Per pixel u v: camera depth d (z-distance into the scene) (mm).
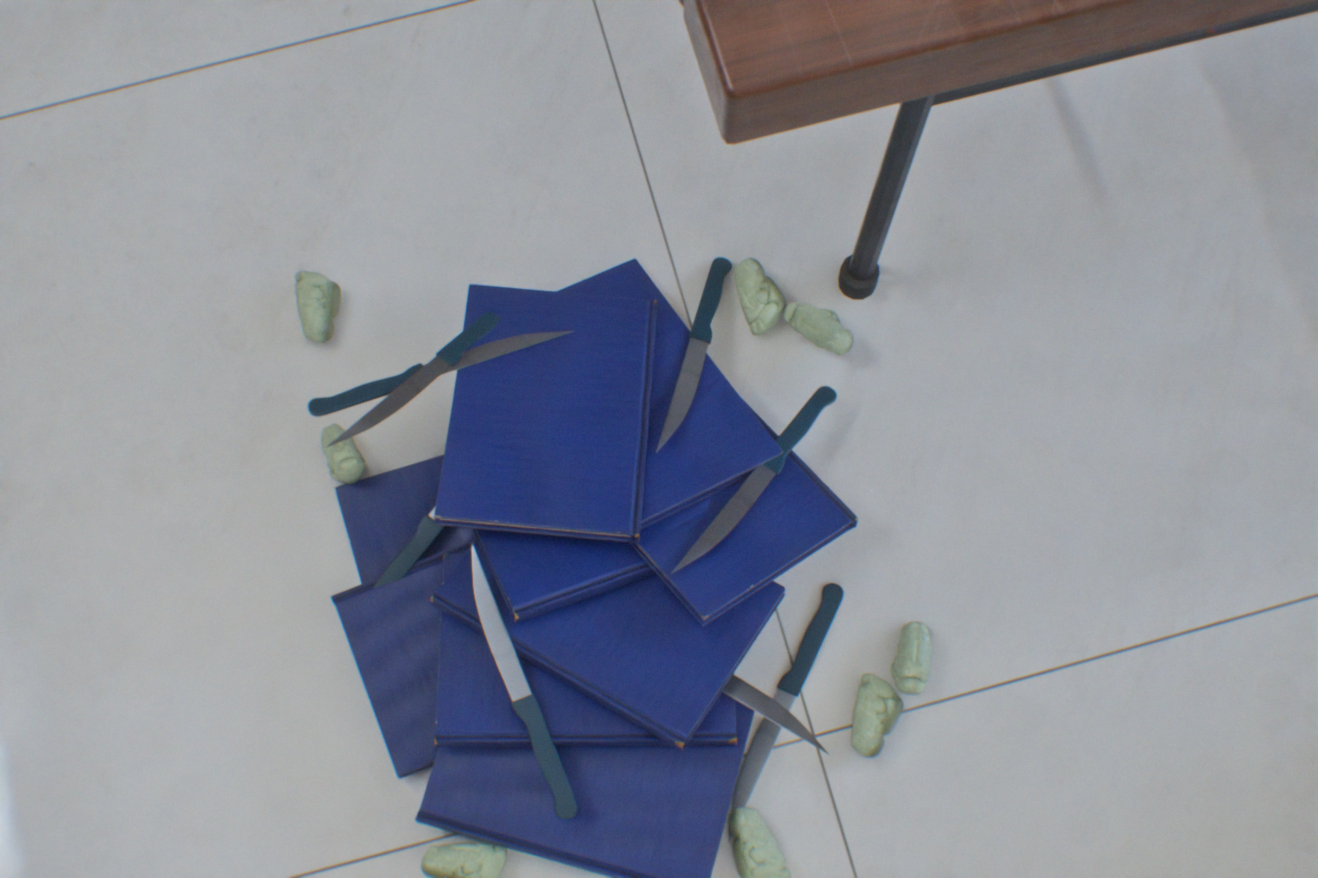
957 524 1283
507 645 1195
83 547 1287
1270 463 1294
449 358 1255
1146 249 1345
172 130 1386
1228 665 1250
